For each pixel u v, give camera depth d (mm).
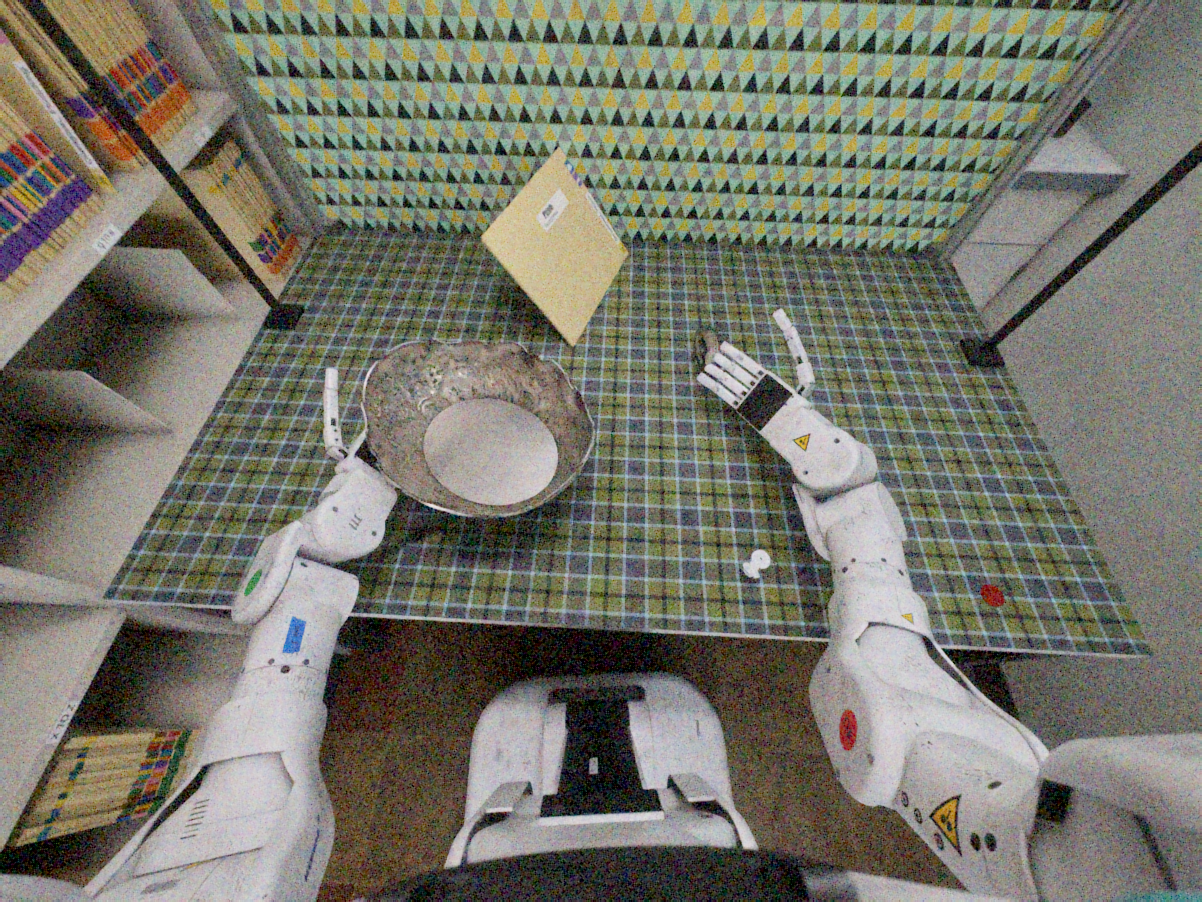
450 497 626
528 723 889
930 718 324
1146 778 137
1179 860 132
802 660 1298
